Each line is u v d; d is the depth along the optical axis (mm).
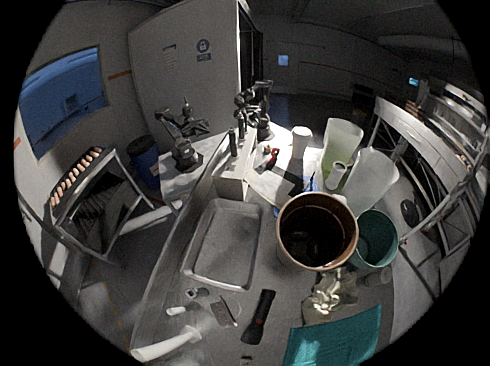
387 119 1114
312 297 166
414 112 892
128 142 1359
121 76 1020
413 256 400
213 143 1053
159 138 1706
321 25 3331
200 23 812
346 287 158
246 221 365
